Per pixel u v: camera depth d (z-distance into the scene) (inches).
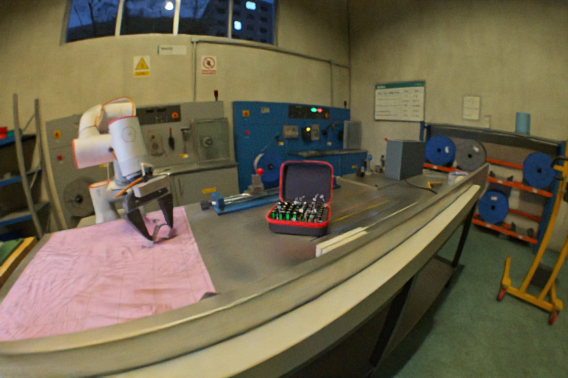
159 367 4.52
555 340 20.32
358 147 142.71
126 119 15.18
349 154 129.18
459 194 20.39
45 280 9.93
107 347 3.66
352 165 133.33
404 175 41.61
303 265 7.99
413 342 36.57
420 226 13.66
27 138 44.95
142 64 71.51
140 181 17.01
